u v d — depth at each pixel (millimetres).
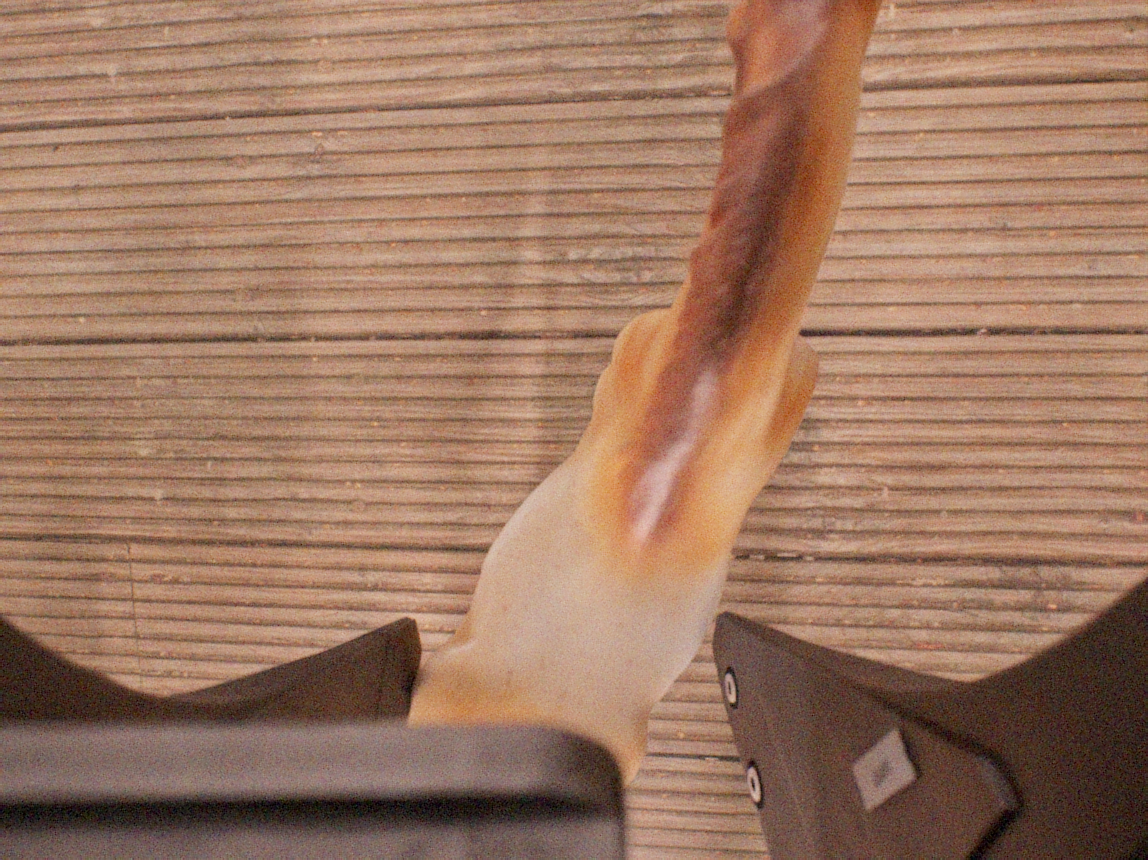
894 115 221
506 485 250
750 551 244
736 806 257
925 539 237
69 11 245
